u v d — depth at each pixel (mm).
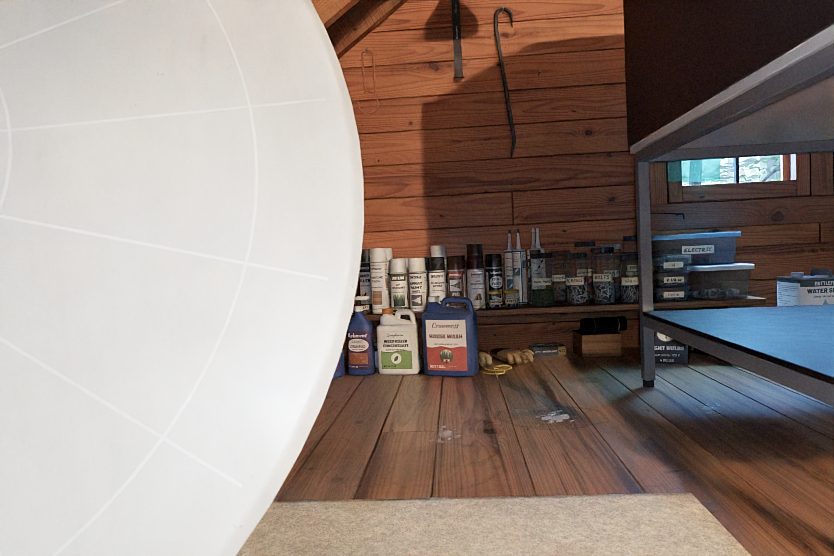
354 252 582
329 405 1648
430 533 861
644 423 1346
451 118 2329
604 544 805
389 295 2268
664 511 894
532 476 1069
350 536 864
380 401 1663
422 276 2106
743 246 2279
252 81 606
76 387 489
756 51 947
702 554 767
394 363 2007
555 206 2318
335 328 554
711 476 1030
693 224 2267
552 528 858
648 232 1651
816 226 2253
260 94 603
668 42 1330
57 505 462
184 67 592
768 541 803
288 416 521
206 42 606
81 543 459
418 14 2316
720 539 803
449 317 1927
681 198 2265
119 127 560
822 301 1926
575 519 882
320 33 642
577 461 1132
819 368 867
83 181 538
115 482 476
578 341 2188
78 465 473
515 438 1285
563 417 1422
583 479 1044
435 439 1305
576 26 2276
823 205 2230
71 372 491
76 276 513
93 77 568
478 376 1925
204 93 590
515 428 1356
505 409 1518
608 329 2196
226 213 560
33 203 522
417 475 1100
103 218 532
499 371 1988
